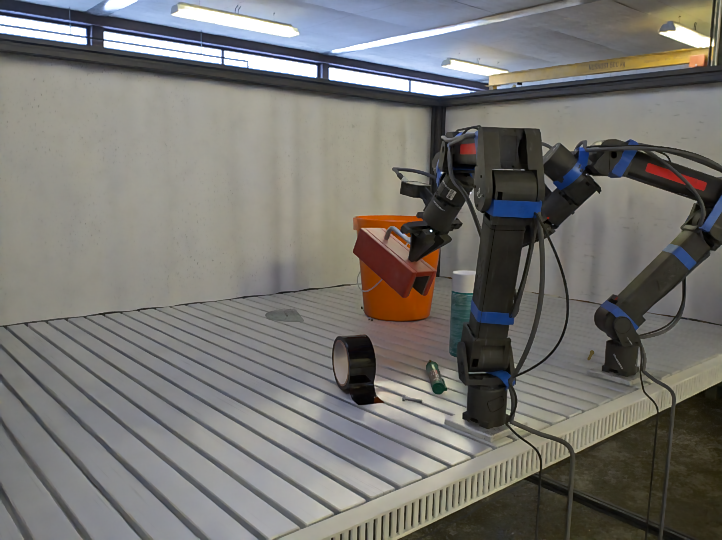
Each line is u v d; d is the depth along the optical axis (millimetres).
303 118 2123
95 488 779
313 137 2155
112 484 789
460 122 2445
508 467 903
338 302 1990
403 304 1720
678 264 1222
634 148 1142
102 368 1262
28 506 731
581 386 1212
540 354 1436
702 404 3635
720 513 2418
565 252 2140
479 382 973
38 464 838
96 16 7849
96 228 1732
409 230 1162
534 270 2239
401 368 1306
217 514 725
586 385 1219
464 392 1165
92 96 1682
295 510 738
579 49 9283
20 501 742
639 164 1196
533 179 881
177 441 923
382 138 2364
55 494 774
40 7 7430
